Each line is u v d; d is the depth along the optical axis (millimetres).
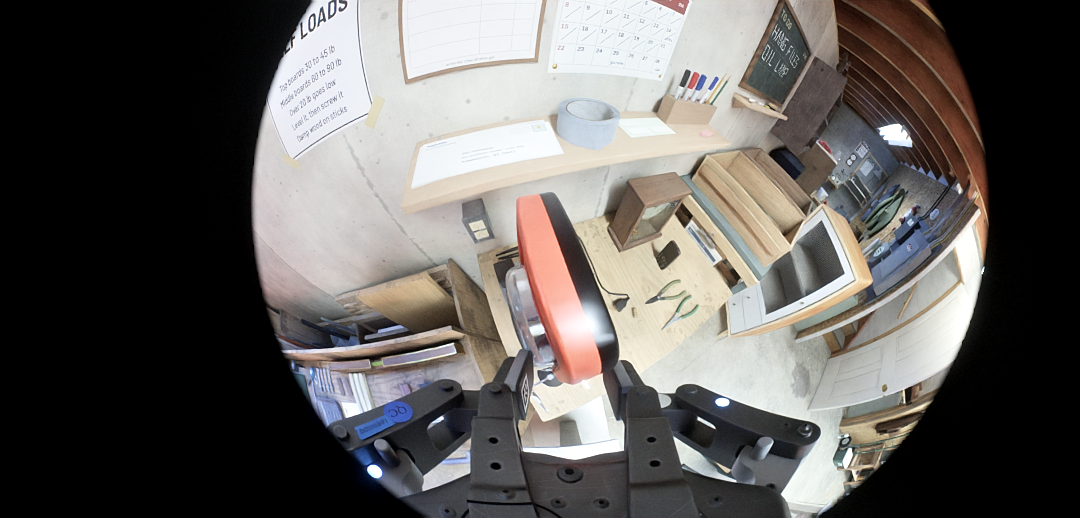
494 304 482
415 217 334
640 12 282
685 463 610
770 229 627
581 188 615
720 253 773
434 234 404
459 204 400
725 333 1304
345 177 151
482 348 415
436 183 209
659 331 558
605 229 760
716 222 787
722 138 543
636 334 539
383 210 259
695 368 1164
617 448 370
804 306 742
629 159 363
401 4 72
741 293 1297
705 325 1416
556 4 214
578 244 76
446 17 136
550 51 277
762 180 876
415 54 144
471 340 373
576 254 73
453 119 266
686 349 1260
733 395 1018
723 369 1173
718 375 1136
